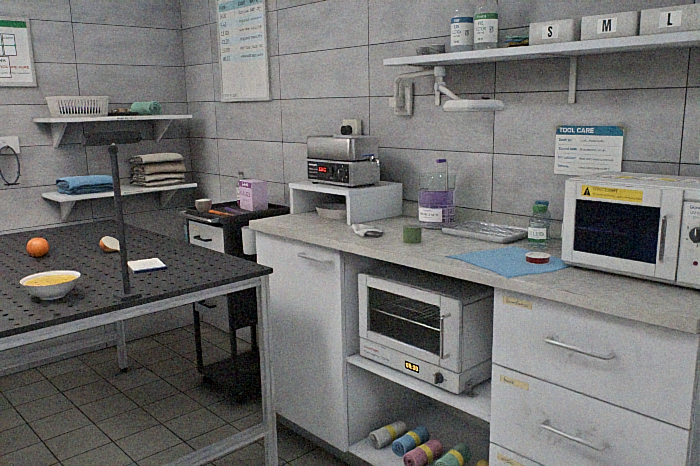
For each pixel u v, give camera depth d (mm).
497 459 1686
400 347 1956
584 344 1442
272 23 2881
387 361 2014
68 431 2571
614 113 1782
